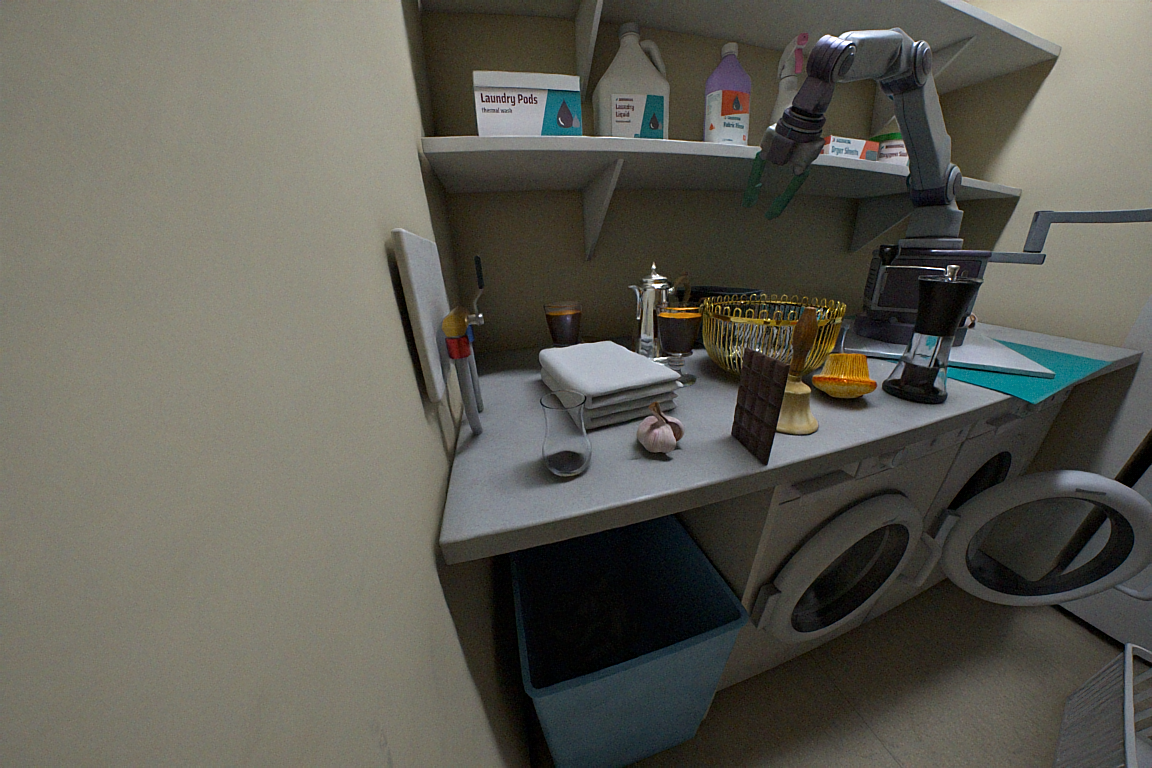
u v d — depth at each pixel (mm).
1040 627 785
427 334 308
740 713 751
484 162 523
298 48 144
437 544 296
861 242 997
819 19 623
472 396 379
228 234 98
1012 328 843
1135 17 541
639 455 379
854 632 896
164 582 63
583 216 804
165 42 71
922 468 613
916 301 661
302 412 131
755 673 810
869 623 913
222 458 87
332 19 183
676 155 543
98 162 56
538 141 481
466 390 372
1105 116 592
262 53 115
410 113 422
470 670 325
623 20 651
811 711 731
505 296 840
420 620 220
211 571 76
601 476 346
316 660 109
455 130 678
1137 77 548
